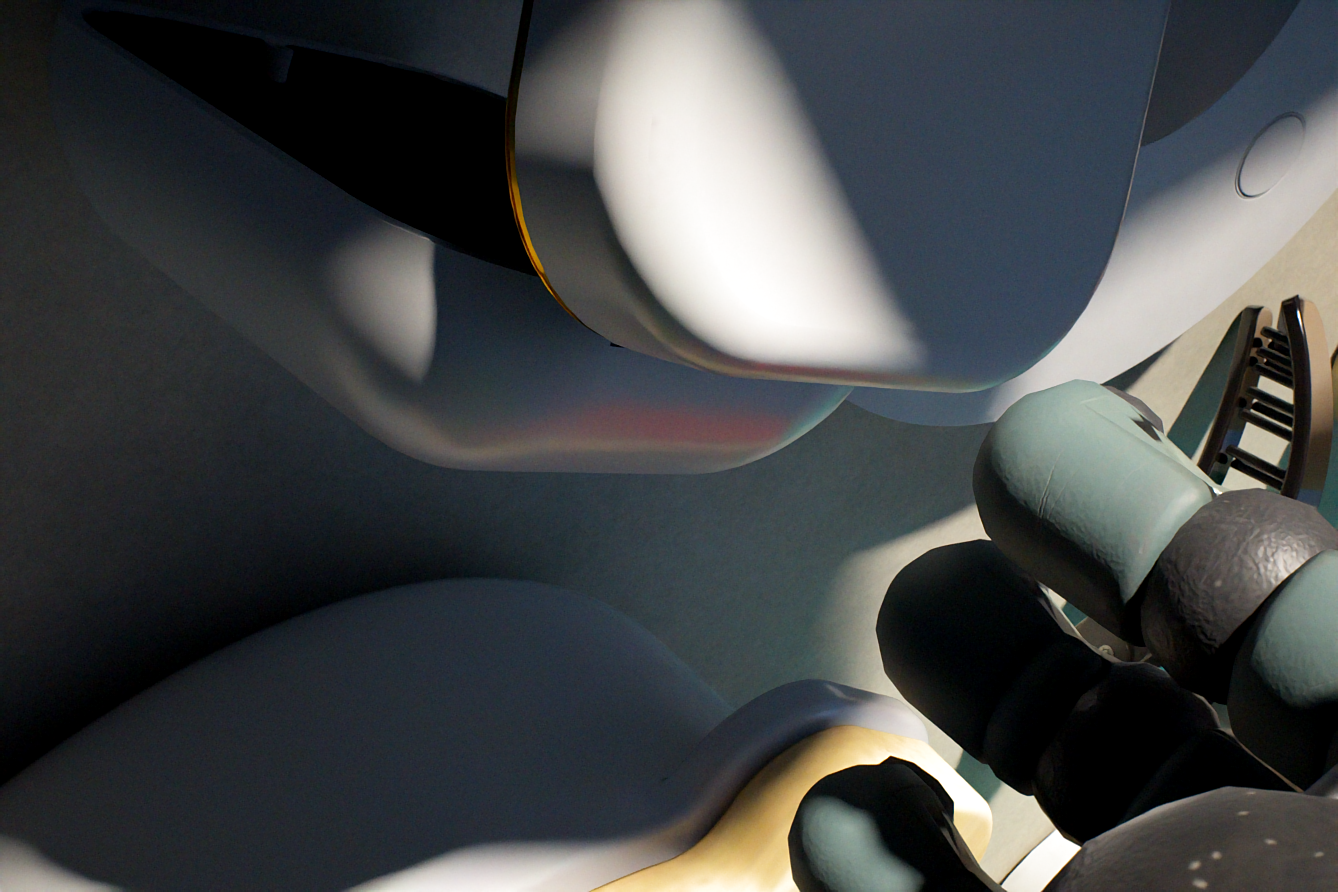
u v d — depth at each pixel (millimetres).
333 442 289
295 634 284
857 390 333
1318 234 440
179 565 284
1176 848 67
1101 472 125
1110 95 184
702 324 153
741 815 262
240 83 233
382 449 296
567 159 149
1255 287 437
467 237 169
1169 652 121
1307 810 68
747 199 152
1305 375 424
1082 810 134
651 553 355
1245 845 66
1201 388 450
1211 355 443
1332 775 72
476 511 318
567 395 174
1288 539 118
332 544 301
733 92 148
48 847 261
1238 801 70
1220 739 130
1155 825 69
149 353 258
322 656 279
